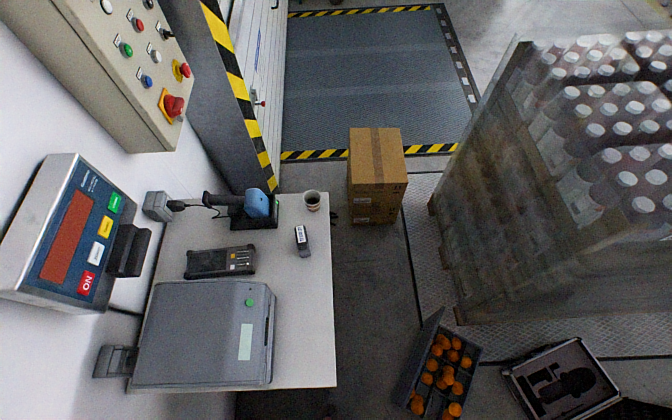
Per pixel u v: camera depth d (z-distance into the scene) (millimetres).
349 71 2766
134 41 660
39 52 559
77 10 510
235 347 616
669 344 1624
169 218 909
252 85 1521
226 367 594
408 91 2615
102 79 613
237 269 846
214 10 919
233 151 1347
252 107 1332
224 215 969
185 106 883
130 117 703
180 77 859
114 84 626
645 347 1621
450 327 1701
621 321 1686
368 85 2669
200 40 903
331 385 735
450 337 1650
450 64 2765
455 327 1700
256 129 1385
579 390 1508
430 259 1894
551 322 1696
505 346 1646
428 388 1563
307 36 3041
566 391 1508
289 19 3194
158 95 744
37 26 519
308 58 2875
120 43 611
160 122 747
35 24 516
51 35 533
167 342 617
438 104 2529
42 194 520
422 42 2932
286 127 2464
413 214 2048
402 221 2025
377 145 1704
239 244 920
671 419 1189
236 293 663
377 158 1659
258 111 1628
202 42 908
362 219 1940
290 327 801
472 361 1614
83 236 566
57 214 514
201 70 990
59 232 515
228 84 1040
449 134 2370
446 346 1558
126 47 613
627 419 1294
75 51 560
